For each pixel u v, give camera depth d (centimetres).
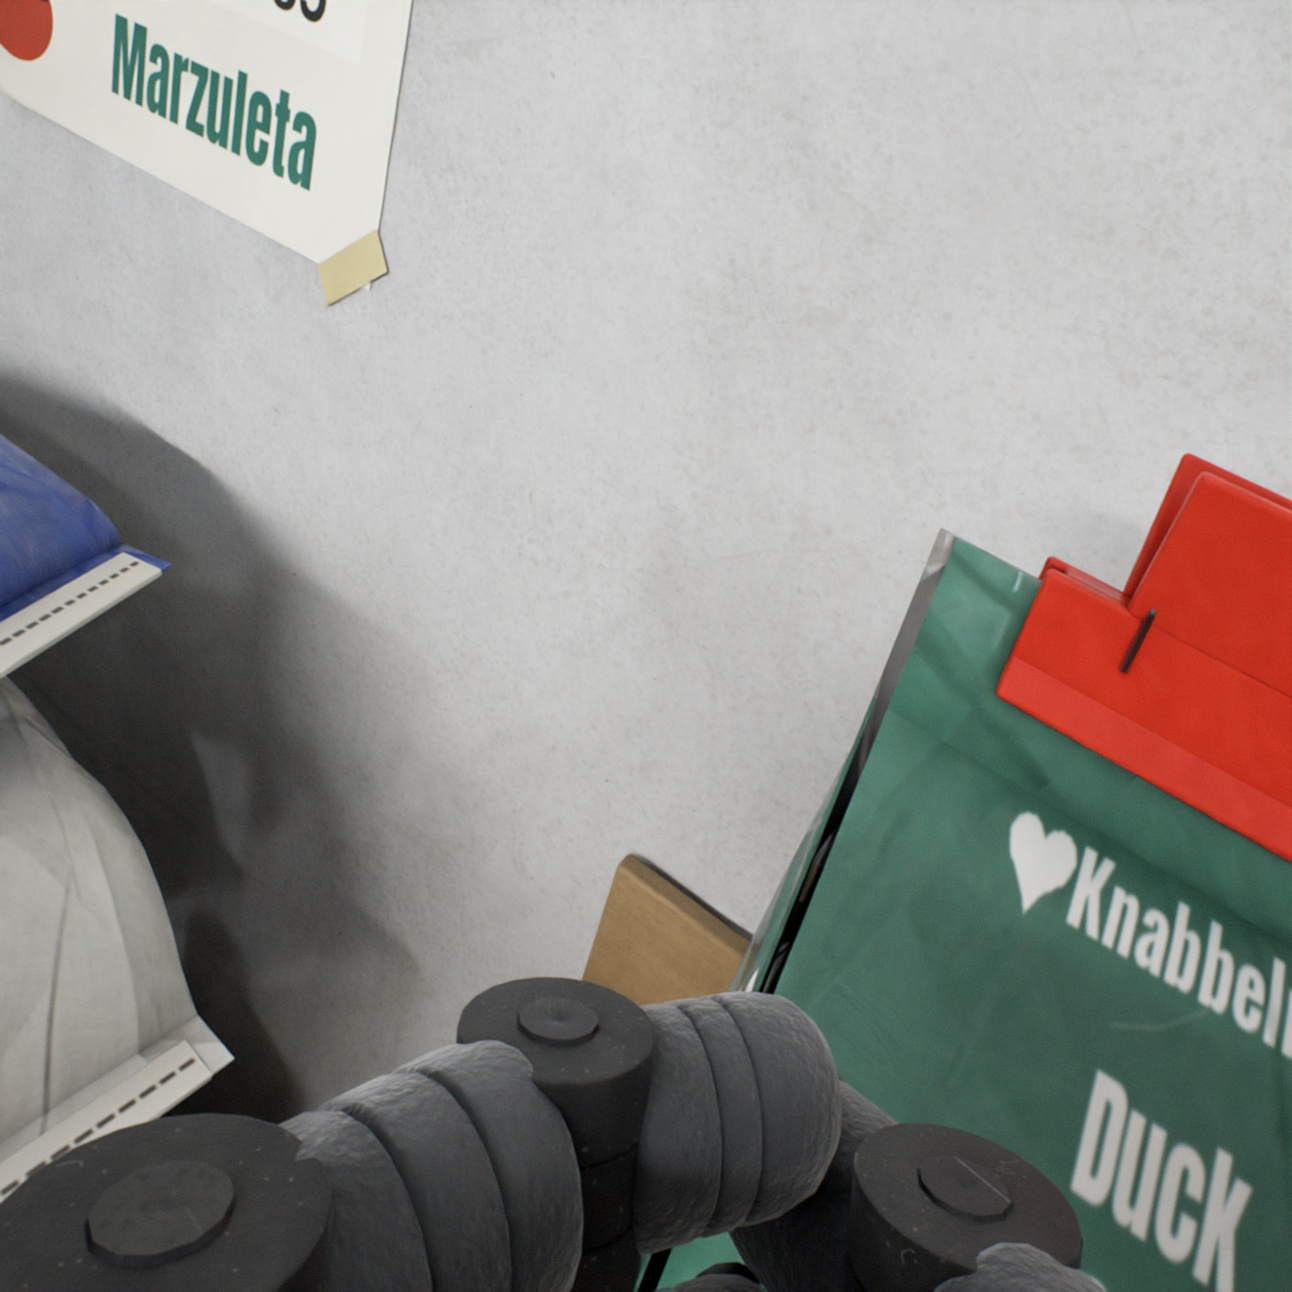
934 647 25.5
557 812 54.7
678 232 44.4
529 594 52.5
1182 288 35.7
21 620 39.6
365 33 50.0
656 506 47.8
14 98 64.0
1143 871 24.3
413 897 61.7
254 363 58.8
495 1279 7.6
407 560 56.2
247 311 58.2
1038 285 37.9
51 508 43.6
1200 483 21.1
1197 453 36.5
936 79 38.1
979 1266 9.1
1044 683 24.0
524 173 47.5
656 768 50.9
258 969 71.1
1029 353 38.6
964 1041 22.5
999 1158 10.9
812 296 42.1
